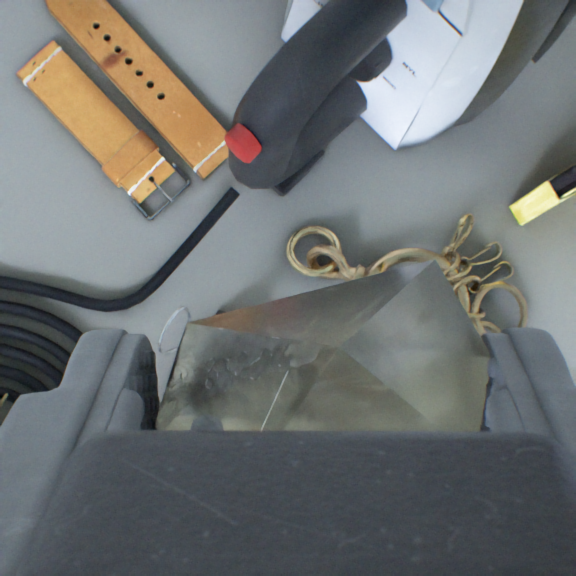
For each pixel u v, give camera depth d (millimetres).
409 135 433
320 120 426
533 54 408
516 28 360
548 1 349
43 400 126
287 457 54
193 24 455
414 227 455
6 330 433
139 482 52
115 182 440
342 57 332
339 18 331
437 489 51
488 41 357
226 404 130
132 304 437
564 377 130
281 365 123
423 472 52
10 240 441
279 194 449
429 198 457
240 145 346
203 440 56
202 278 446
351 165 455
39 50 449
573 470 53
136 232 446
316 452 55
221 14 456
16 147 444
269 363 125
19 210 442
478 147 460
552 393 123
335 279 451
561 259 459
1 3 449
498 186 460
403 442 55
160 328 443
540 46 419
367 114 445
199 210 448
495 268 457
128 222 446
